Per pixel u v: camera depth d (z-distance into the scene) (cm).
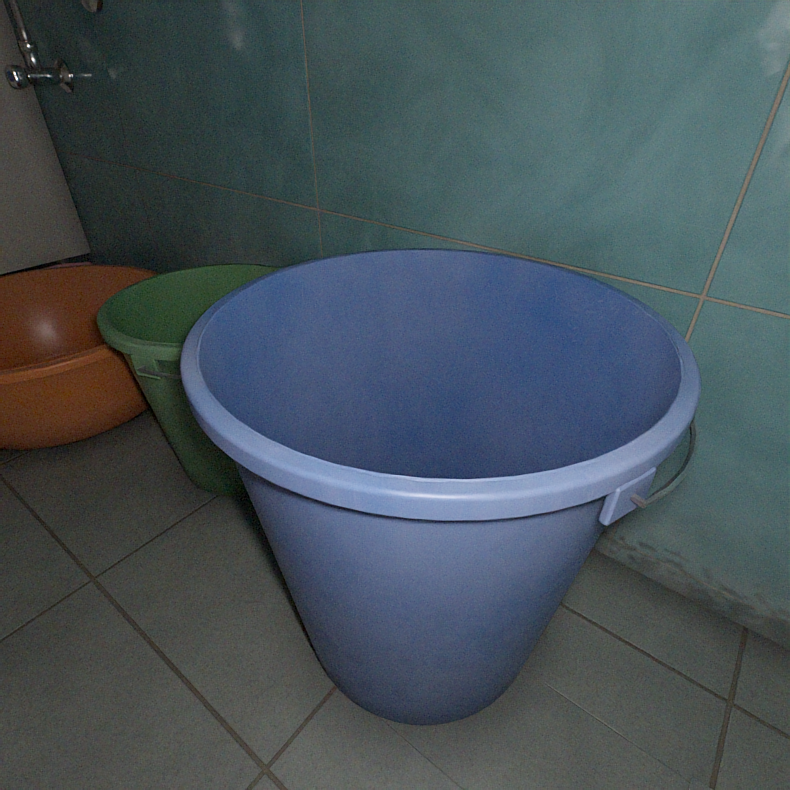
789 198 34.9
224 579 56.6
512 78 42.4
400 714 42.6
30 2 82.5
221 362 35.5
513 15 40.2
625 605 54.3
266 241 72.6
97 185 96.8
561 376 45.6
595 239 44.1
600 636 51.4
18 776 41.0
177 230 86.2
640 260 42.6
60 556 59.0
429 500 20.9
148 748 42.7
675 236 40.2
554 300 44.3
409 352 52.0
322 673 48.0
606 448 39.8
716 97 34.8
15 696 46.1
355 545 26.2
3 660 48.8
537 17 39.3
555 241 46.4
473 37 42.8
